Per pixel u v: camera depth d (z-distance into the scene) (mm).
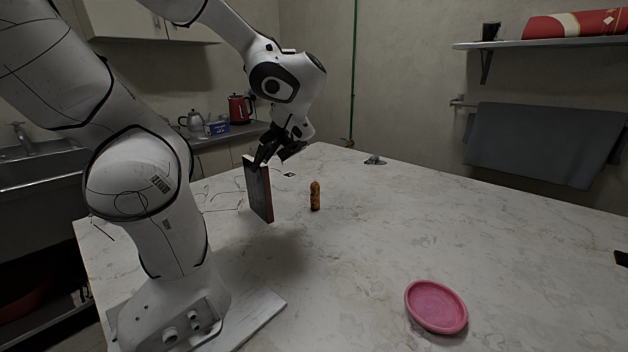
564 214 854
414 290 557
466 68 1430
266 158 764
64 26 285
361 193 1013
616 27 912
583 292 561
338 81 2060
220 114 2118
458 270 628
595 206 1248
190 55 1822
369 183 1097
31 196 1013
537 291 566
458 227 794
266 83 517
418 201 948
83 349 1254
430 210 888
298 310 530
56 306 1260
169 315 424
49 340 1296
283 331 488
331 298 557
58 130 313
